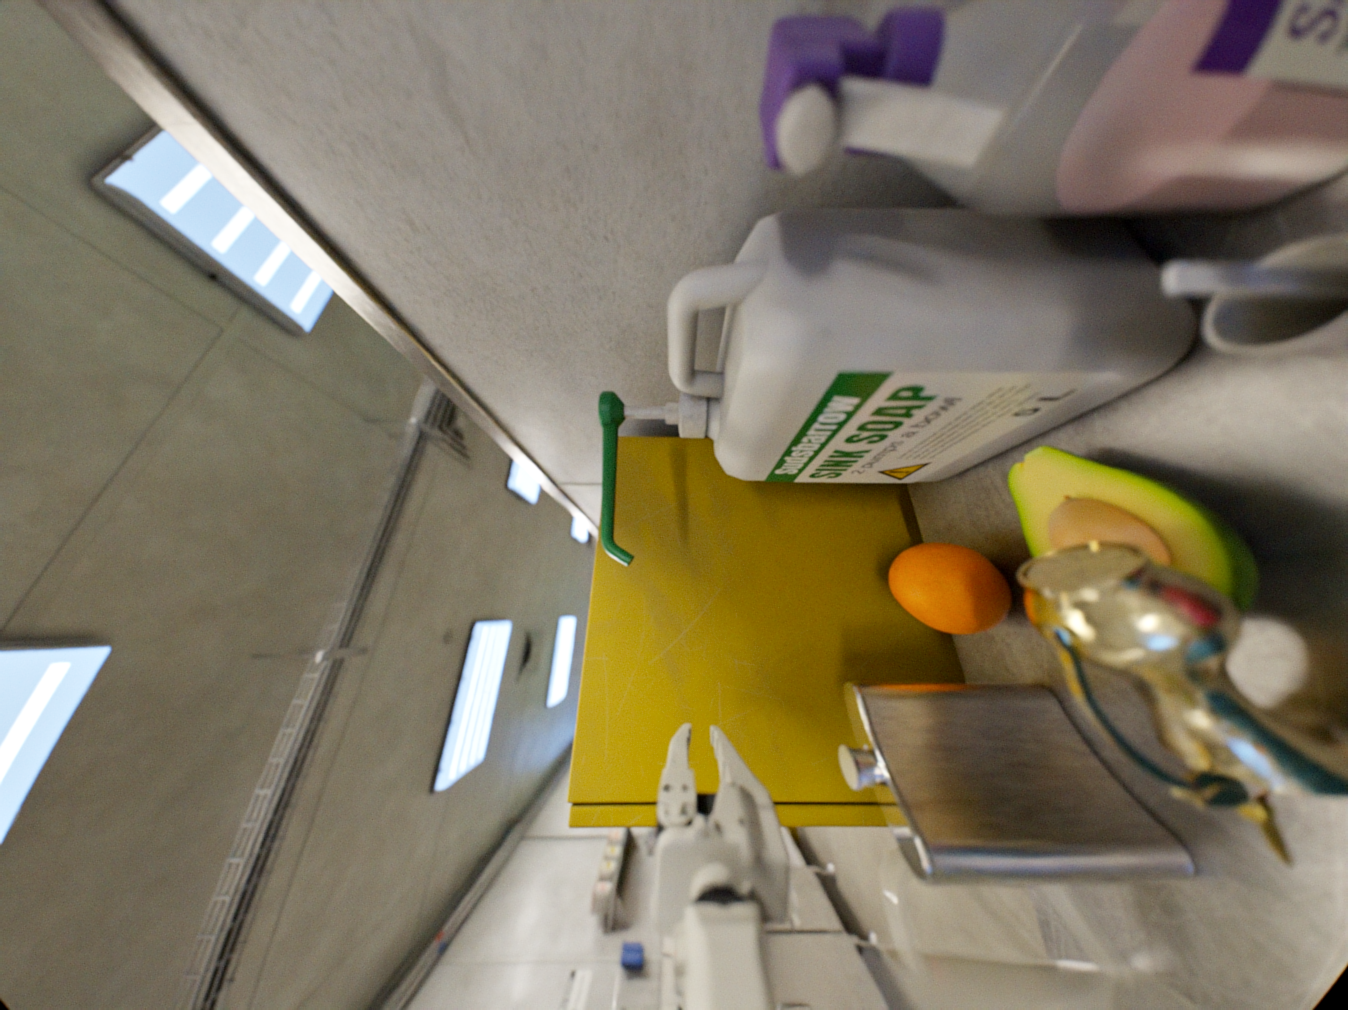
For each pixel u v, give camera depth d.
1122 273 0.169
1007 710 0.215
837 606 0.379
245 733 1.376
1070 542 0.175
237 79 0.181
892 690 0.222
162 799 1.158
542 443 0.551
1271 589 0.142
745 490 0.436
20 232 0.902
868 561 0.401
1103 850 0.163
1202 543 0.140
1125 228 0.188
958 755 0.198
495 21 0.162
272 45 0.170
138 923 1.101
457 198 0.228
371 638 1.919
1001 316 0.157
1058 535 0.182
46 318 0.942
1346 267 0.106
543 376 0.395
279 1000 1.504
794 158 0.112
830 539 0.411
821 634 0.367
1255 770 0.120
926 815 0.174
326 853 1.702
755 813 0.165
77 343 0.992
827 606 0.379
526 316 0.316
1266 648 0.143
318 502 1.633
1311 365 0.134
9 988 0.840
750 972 0.104
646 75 0.176
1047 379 0.172
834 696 0.344
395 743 2.098
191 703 1.224
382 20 0.162
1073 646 0.139
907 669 0.355
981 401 0.189
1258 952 0.140
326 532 1.670
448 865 2.621
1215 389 0.159
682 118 0.191
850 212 0.187
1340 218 0.128
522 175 0.216
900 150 0.118
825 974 1.520
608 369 0.382
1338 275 0.099
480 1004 1.998
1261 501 0.145
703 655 0.357
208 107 0.191
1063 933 0.215
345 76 0.179
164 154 1.110
